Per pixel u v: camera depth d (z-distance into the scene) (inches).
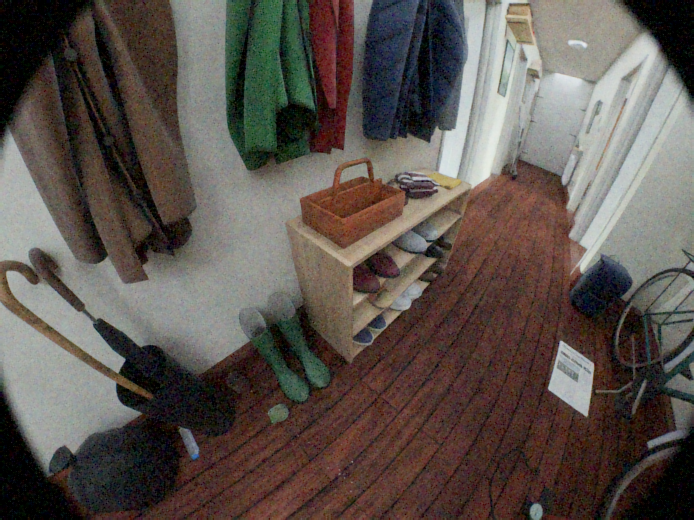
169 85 10.49
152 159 10.03
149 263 17.47
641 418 20.79
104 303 14.60
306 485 22.51
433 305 48.24
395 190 27.97
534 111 151.21
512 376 34.23
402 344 41.14
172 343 23.12
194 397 20.62
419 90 25.66
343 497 21.44
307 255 27.77
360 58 22.49
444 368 36.97
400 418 30.62
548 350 37.21
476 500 19.50
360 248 23.95
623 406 18.70
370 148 33.36
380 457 26.01
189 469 21.23
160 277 19.02
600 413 24.46
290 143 19.94
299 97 14.71
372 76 20.04
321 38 14.51
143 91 7.94
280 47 12.09
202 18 9.82
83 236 8.77
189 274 21.75
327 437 28.32
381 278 31.09
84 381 14.04
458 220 47.08
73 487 8.65
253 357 36.33
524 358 36.72
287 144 19.97
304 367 35.11
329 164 29.38
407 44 17.56
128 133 9.04
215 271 24.36
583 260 49.33
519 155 181.23
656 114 28.82
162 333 21.47
